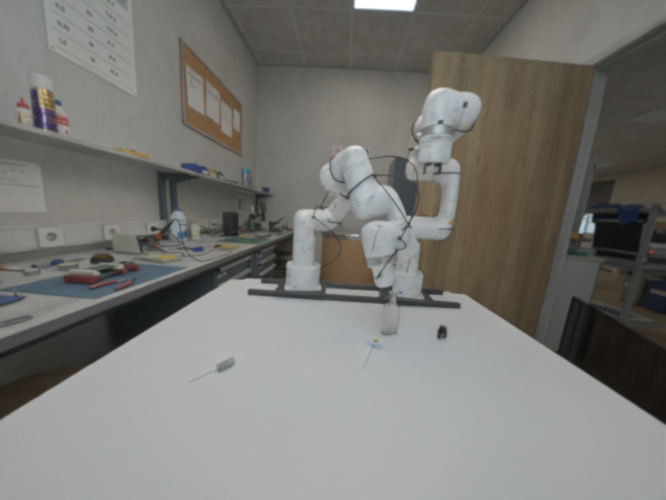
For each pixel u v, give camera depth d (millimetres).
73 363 1092
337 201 788
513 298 1547
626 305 2125
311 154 3134
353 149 558
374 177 541
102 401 322
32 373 938
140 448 264
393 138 3060
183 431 289
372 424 318
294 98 3015
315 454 273
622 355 1022
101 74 1120
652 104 3178
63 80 974
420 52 2552
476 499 236
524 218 1450
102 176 1171
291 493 232
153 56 1413
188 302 1205
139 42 1311
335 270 1671
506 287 1533
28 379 639
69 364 1075
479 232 1466
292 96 3012
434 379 416
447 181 714
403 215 530
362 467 262
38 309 511
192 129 1826
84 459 247
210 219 2075
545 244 1480
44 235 903
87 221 1116
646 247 2011
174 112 1624
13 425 277
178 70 1628
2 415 527
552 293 1585
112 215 1238
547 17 1643
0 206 816
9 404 557
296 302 729
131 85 1282
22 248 846
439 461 273
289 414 325
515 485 251
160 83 1483
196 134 1879
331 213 810
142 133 1383
